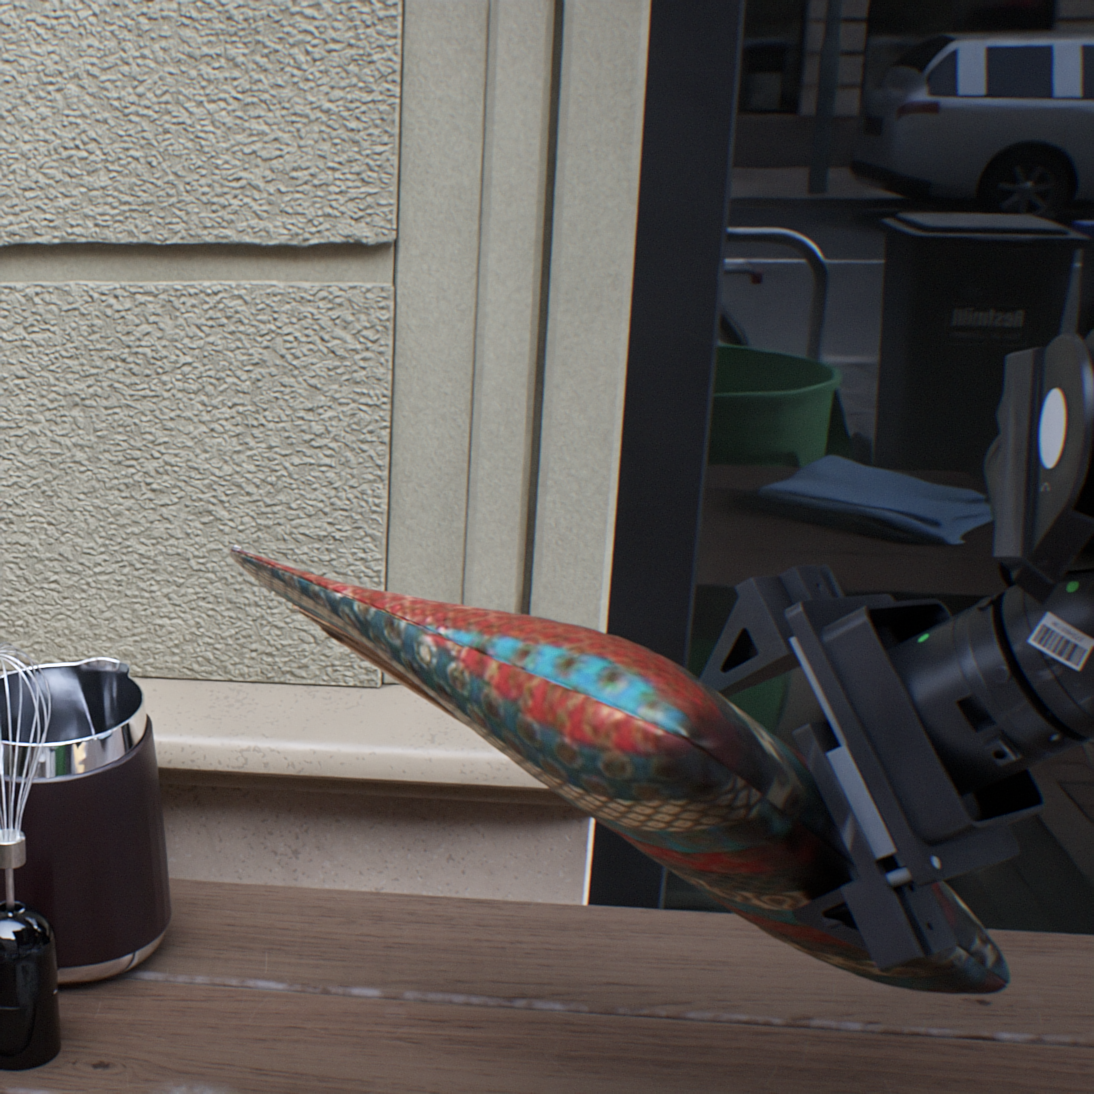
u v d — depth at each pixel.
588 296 1.043
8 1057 0.908
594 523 1.087
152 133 1.064
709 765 0.552
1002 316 2.604
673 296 1.240
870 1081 0.872
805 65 2.550
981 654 0.559
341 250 1.072
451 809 1.136
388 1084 0.888
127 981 0.995
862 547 2.759
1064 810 2.697
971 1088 0.862
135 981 0.995
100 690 1.049
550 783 0.623
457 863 1.148
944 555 2.736
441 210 1.052
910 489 2.714
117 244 1.092
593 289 1.041
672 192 1.217
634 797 0.580
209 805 1.171
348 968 1.002
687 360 1.252
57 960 0.973
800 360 2.687
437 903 1.073
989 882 2.477
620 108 1.005
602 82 1.003
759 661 0.641
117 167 1.075
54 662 1.191
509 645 0.619
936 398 2.662
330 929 1.046
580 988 0.971
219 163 1.061
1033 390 0.508
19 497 1.158
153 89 1.055
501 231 1.045
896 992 0.953
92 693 1.048
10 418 1.141
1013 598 0.558
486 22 1.012
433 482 1.107
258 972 1.001
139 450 1.131
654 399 1.266
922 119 2.539
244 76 1.042
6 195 1.095
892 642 0.626
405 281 1.070
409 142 1.043
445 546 1.118
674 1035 0.921
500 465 1.090
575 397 1.064
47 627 1.184
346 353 1.083
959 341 2.628
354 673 1.149
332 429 1.100
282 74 1.037
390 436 1.104
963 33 2.490
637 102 1.003
